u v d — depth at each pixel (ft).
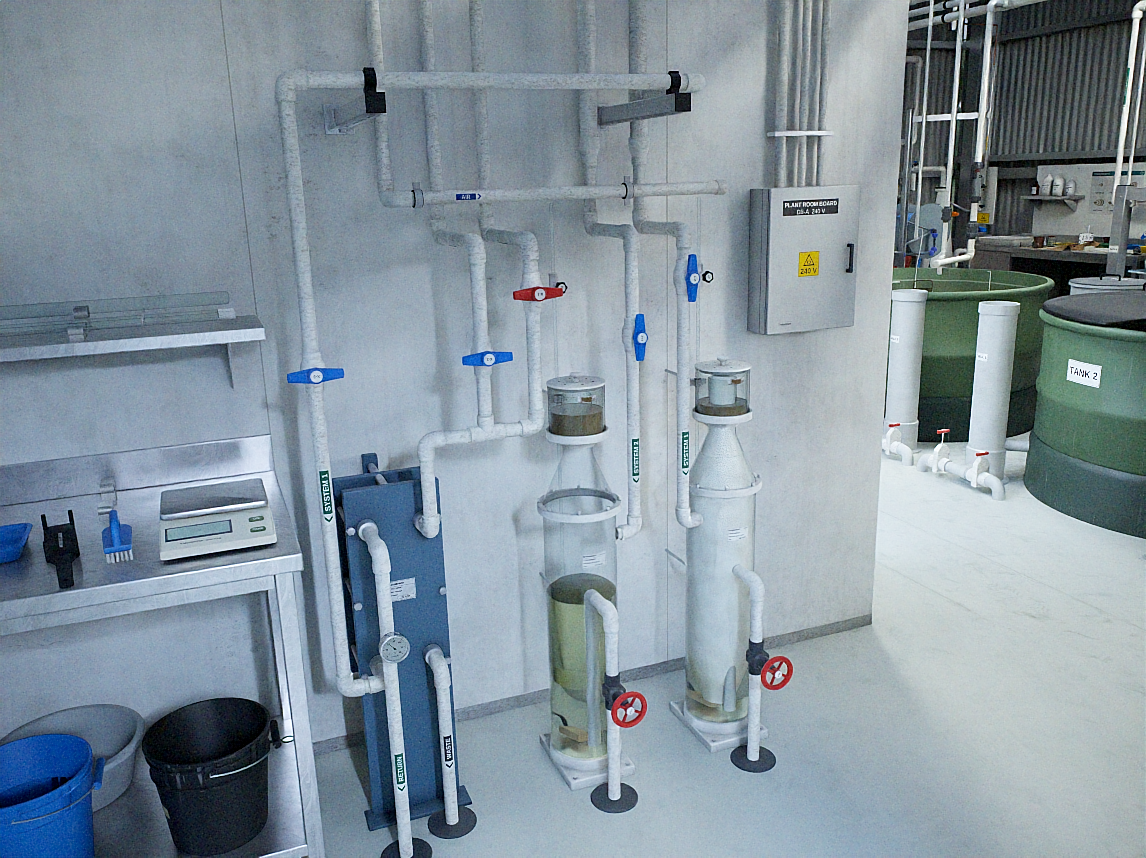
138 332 7.203
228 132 7.623
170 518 6.546
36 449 7.653
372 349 8.462
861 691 10.005
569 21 8.418
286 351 8.192
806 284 9.541
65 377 7.607
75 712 8.187
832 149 9.714
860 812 8.122
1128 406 13.708
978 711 9.569
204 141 7.574
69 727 8.170
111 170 7.383
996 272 21.698
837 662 10.610
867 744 9.079
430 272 8.490
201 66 7.442
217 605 8.492
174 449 7.971
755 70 9.191
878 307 10.398
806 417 10.391
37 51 7.025
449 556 9.213
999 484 15.554
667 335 9.518
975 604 11.906
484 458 9.106
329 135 7.908
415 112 8.118
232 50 7.495
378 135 7.636
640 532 9.952
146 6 7.212
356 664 8.475
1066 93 29.457
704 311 9.611
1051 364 15.155
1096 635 11.030
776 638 10.963
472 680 9.631
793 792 8.412
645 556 10.046
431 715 8.213
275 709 8.926
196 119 7.517
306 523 8.614
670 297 9.432
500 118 8.396
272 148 7.770
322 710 9.104
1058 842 7.688
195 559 6.370
